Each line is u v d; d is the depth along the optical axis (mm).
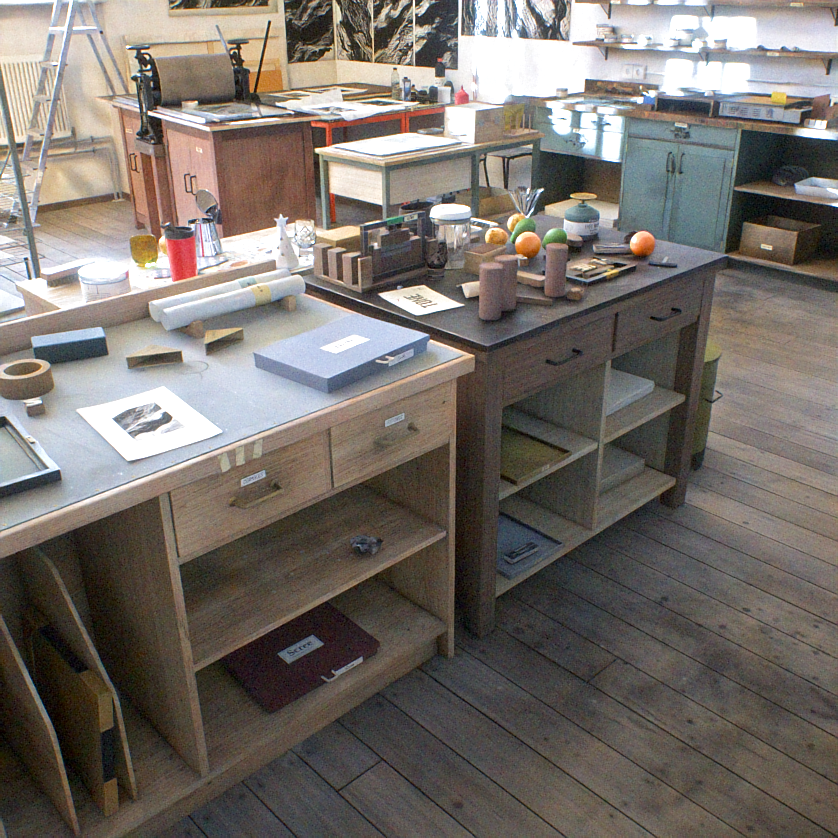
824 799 2083
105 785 1882
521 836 2003
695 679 2440
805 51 5500
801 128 5094
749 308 5107
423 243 2675
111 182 7689
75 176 7465
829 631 2612
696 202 5731
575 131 6229
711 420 3842
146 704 2125
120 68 7301
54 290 2592
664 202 5896
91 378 2021
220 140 5410
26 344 2182
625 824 2028
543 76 7021
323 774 2163
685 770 2164
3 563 2027
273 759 2204
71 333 2141
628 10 6338
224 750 2075
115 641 2149
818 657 2513
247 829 2026
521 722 2307
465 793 2110
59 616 1931
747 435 3715
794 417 3860
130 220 7099
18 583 2067
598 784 2128
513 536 2836
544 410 2853
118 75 6774
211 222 2871
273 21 8099
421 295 2516
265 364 2041
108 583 2054
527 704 2363
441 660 2518
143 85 5885
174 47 7526
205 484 1746
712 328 4830
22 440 1730
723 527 3104
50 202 7392
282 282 2399
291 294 2410
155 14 7358
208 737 2111
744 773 2153
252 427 1794
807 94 5641
